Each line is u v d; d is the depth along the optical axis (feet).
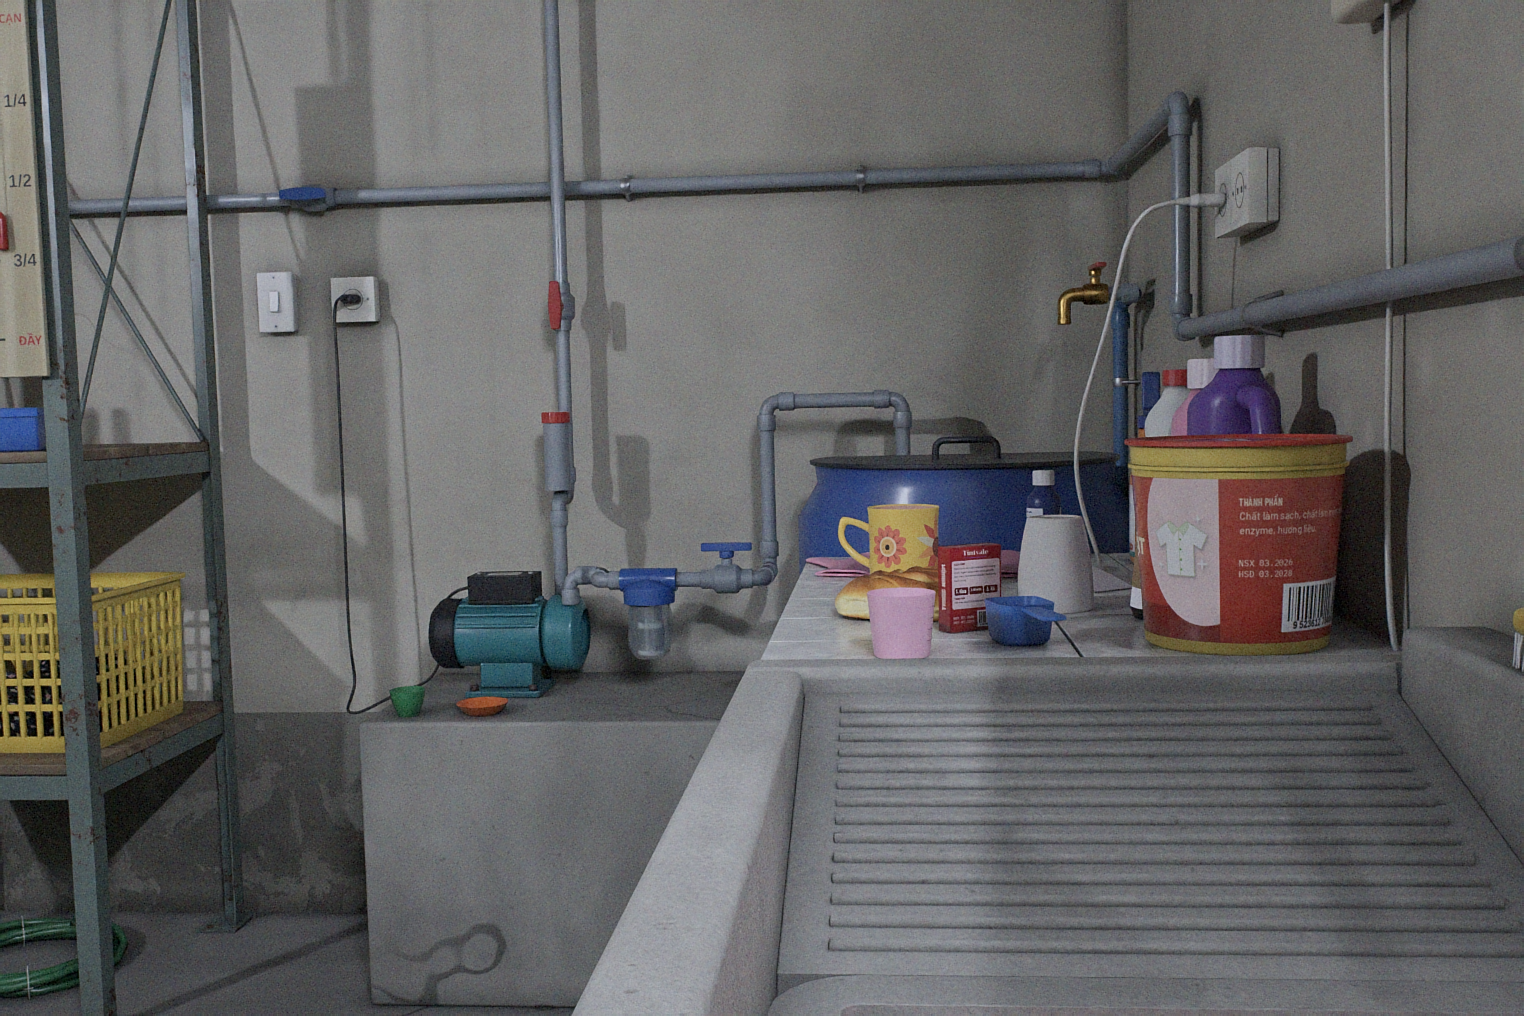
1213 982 2.687
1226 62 6.418
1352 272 4.745
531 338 9.490
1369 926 2.813
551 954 8.236
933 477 7.456
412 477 9.634
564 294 9.140
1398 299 4.326
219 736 9.710
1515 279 3.523
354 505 9.684
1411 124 4.195
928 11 9.104
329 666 9.789
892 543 5.748
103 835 8.070
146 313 9.704
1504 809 3.087
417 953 8.305
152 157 9.615
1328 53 4.959
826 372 9.339
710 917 2.021
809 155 9.239
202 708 9.417
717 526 9.481
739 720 3.248
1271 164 5.583
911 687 3.836
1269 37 5.704
